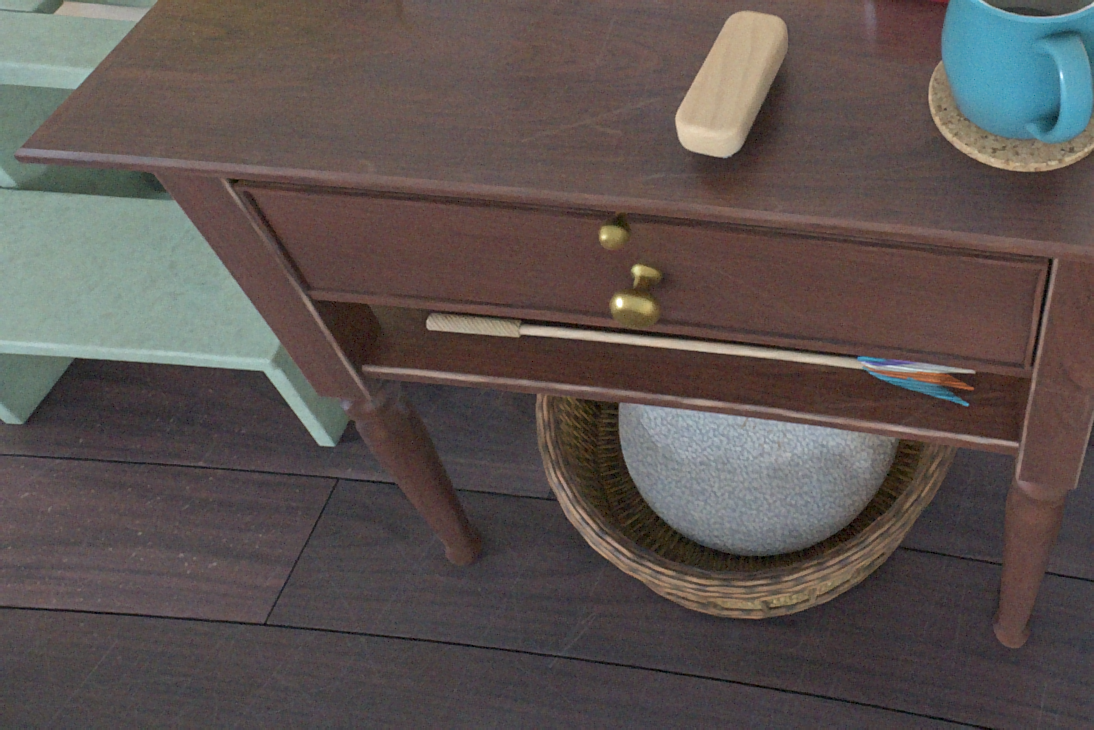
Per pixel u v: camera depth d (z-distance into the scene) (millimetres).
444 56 654
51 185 1224
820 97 619
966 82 561
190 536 1137
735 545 1043
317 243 707
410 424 918
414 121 618
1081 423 717
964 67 557
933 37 650
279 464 1180
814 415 788
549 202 582
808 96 620
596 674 1028
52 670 1067
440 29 671
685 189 576
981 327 663
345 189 662
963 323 663
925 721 993
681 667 1028
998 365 685
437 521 1023
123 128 624
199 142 614
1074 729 987
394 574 1097
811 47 648
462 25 673
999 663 1021
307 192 662
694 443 1080
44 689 1057
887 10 669
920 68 633
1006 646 1030
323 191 661
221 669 1054
